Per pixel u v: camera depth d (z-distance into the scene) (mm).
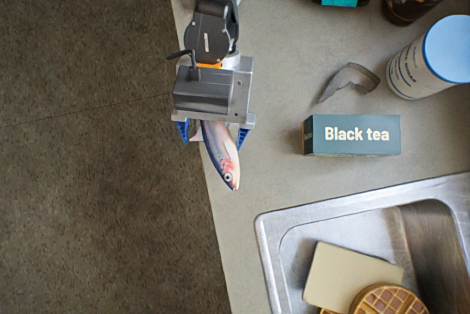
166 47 1570
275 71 634
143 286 1489
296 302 768
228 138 551
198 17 361
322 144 548
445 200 615
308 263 774
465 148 624
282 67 635
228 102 355
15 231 1505
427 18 643
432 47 504
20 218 1509
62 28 1575
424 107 630
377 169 621
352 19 642
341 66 635
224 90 354
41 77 1558
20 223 1508
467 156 623
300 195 617
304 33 640
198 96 352
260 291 604
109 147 1534
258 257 608
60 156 1531
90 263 1496
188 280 1491
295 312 766
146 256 1499
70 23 1577
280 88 632
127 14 1581
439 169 621
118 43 1571
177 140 1538
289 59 636
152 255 1499
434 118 628
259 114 628
